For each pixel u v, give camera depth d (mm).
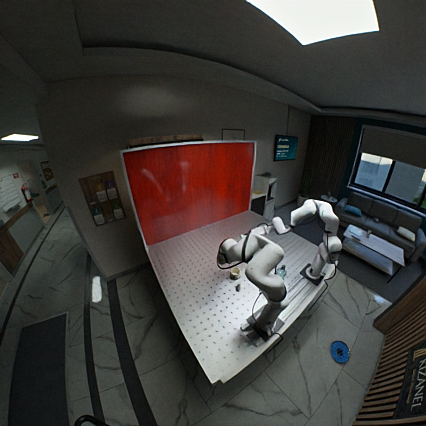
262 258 509
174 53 977
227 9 538
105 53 726
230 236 1632
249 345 699
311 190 3912
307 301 893
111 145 1398
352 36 498
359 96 1493
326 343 1124
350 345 1023
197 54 1127
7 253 1806
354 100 1716
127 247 2001
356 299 1465
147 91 1335
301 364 1013
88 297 1730
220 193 1755
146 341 1317
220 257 895
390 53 458
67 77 843
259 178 2699
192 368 1101
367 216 2633
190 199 1570
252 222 1868
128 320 1513
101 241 1751
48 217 4128
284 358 1099
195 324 832
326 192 3539
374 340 964
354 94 1490
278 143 2768
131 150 1058
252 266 505
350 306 1408
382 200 2356
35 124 1673
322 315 1409
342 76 1121
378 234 2088
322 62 978
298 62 1102
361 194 2629
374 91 1159
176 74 1331
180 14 575
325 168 3365
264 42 871
